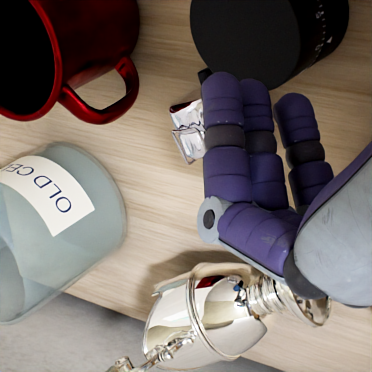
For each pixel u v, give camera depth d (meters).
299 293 0.283
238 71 0.461
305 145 0.352
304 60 0.443
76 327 0.692
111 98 0.595
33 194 0.581
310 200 0.347
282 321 0.587
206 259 0.605
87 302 0.722
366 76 0.476
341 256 0.262
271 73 0.449
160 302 0.545
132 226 0.635
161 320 0.538
